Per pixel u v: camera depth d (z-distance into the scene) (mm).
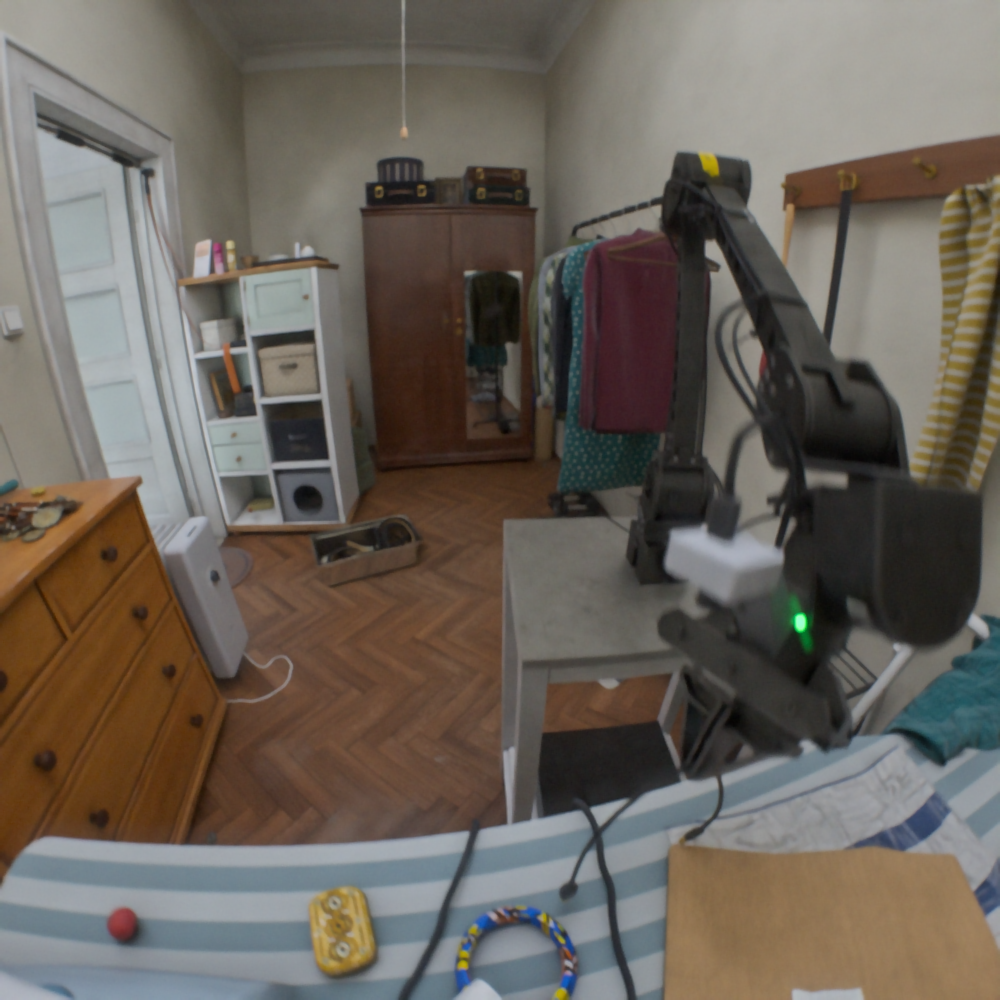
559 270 1585
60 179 1458
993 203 479
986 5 407
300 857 297
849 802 318
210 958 216
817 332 257
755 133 1094
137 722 859
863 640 976
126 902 236
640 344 1436
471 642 1776
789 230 1002
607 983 221
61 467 1142
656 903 269
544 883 290
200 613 1296
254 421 2184
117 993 145
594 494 2897
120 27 1111
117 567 882
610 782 900
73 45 915
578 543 770
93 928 212
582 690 1545
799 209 982
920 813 286
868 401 206
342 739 1333
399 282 2791
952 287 605
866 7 626
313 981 216
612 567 704
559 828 332
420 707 1488
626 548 754
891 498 146
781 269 301
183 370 2034
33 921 202
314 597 2007
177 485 2264
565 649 543
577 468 1813
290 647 1703
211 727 1217
